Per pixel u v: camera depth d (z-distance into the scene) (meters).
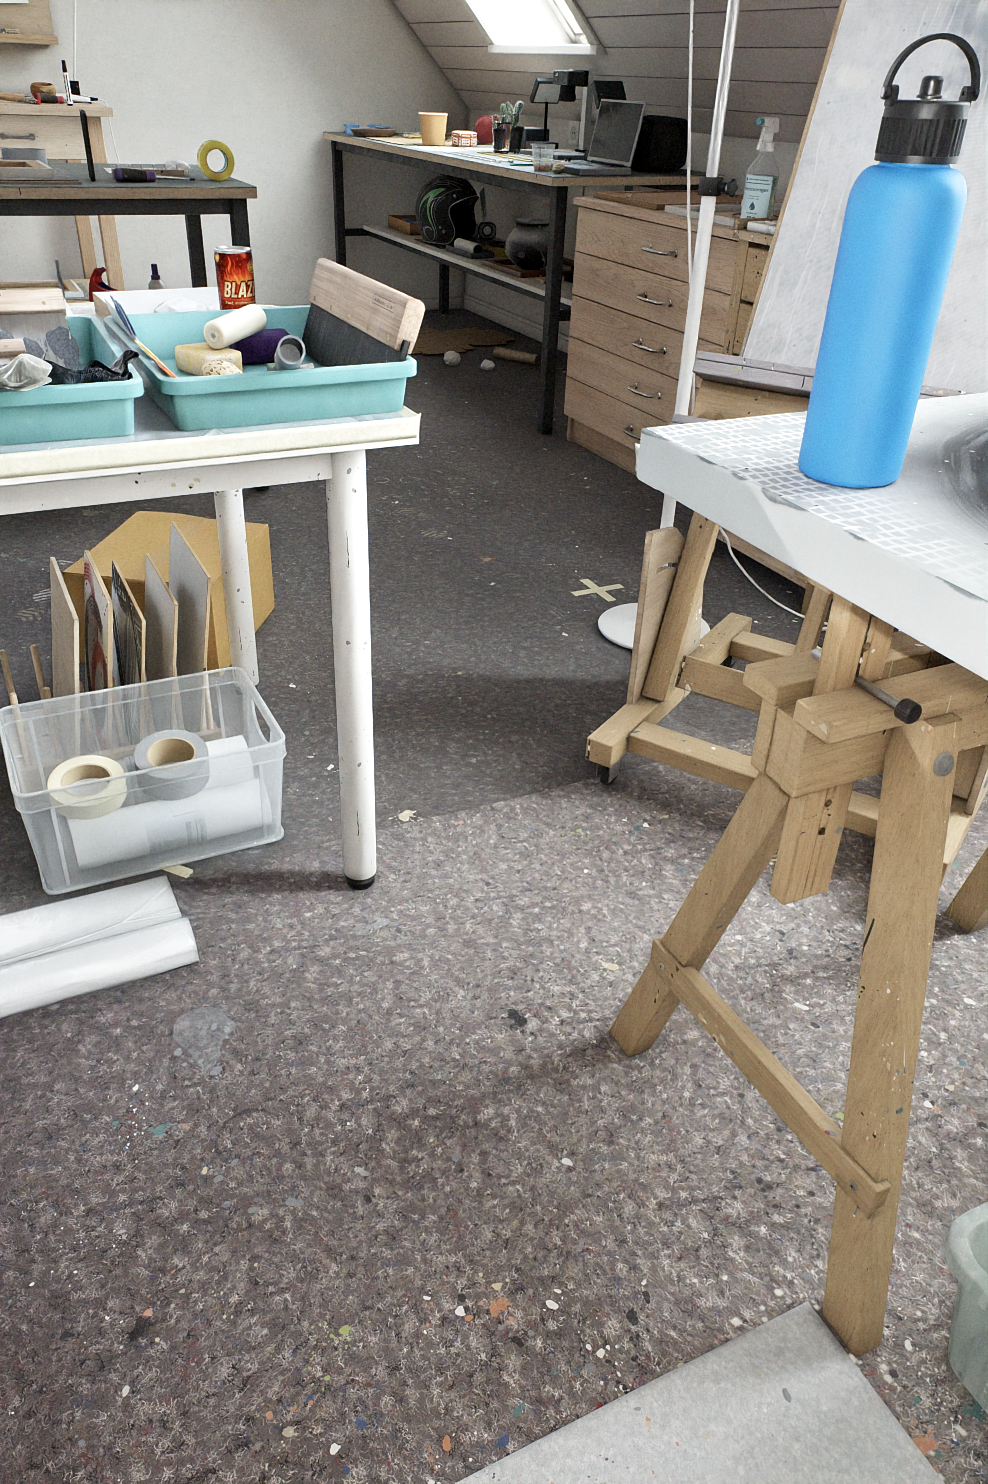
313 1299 1.123
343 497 1.346
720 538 2.826
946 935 1.634
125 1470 0.986
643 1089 1.366
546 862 1.752
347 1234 1.185
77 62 4.575
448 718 2.134
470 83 5.052
